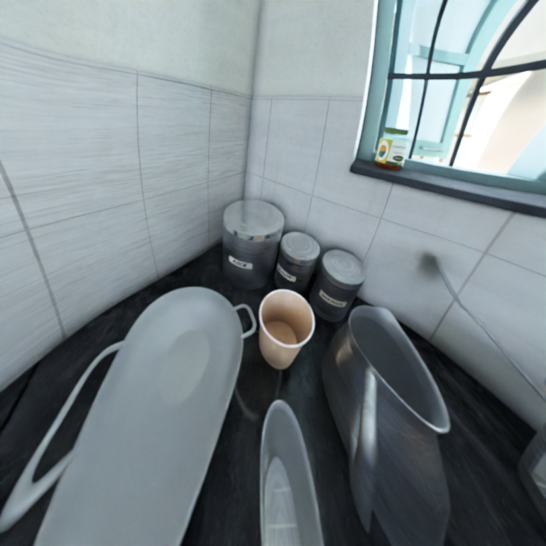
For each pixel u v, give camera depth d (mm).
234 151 590
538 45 1193
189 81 399
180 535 155
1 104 178
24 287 223
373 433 152
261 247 406
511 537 216
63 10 202
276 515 187
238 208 502
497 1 403
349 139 410
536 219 226
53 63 201
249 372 255
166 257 442
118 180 314
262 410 223
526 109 1092
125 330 290
